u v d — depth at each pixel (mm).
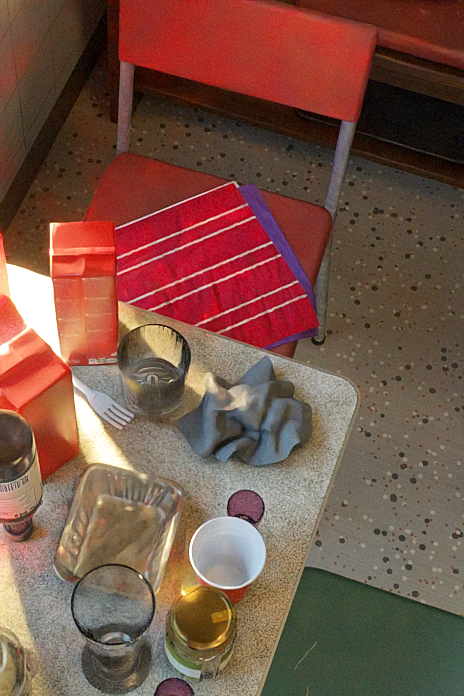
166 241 1955
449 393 2378
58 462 1472
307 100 1831
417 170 2471
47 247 2538
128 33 1845
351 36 1717
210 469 1489
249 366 1555
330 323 2452
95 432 1512
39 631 1395
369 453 2319
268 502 1468
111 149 2656
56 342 1572
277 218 1980
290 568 1430
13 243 2543
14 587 1420
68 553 1403
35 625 1399
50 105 2564
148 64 1879
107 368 1554
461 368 2403
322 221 1977
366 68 1751
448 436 2335
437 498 2276
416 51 2179
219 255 1942
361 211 2579
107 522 1456
